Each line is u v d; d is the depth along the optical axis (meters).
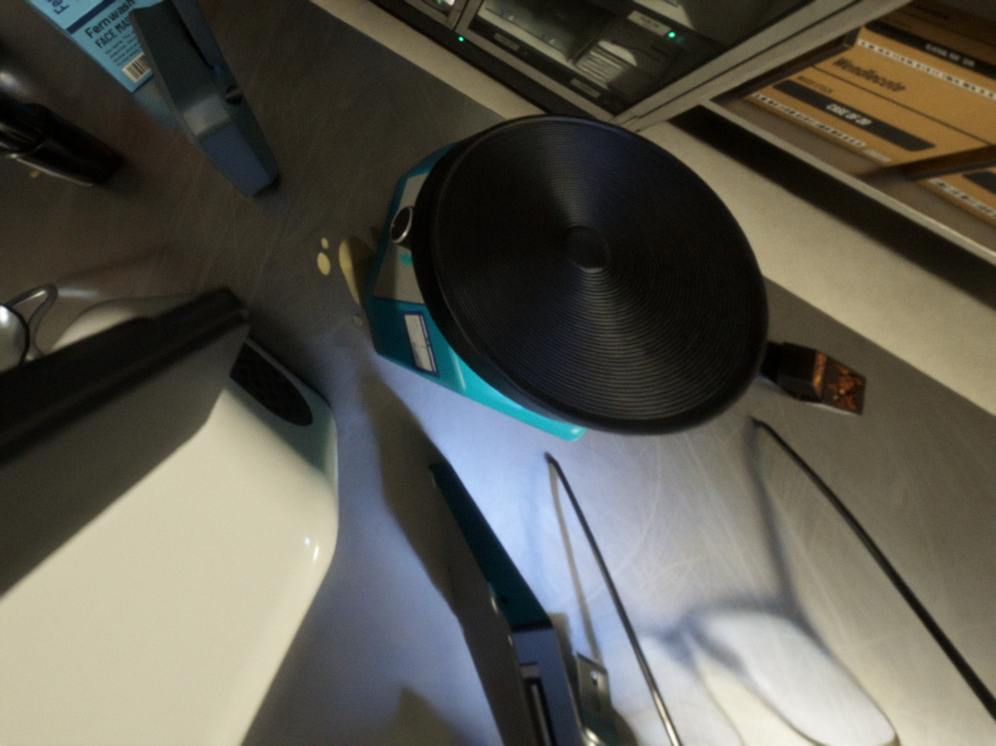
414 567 0.185
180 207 0.269
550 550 0.185
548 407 0.106
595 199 0.130
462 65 1.322
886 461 0.190
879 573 0.175
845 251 1.005
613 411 0.106
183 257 0.254
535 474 0.197
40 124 0.218
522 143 0.141
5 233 0.269
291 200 0.266
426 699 0.167
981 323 0.921
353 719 0.166
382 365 0.221
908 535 0.179
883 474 0.188
